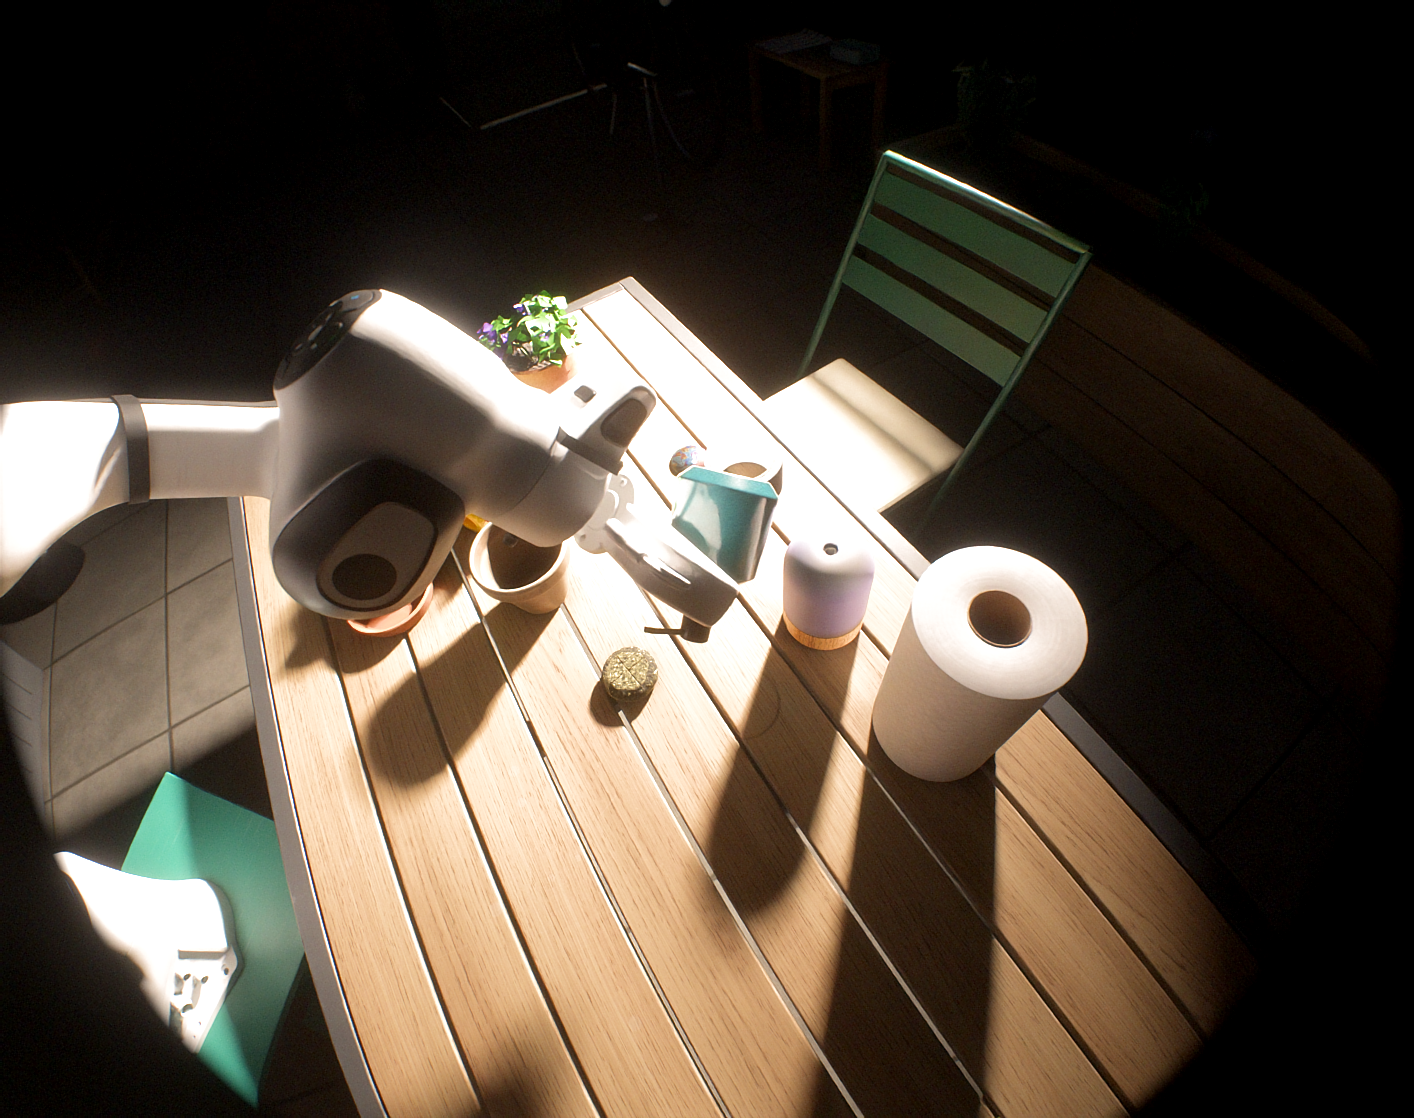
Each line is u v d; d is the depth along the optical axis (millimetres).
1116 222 1573
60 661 1697
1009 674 410
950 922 521
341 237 3020
